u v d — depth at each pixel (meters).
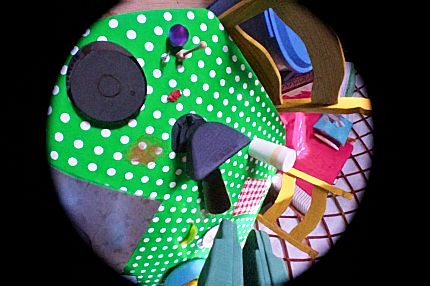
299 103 0.524
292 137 1.495
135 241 0.357
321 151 1.682
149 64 0.282
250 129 0.507
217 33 0.342
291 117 1.365
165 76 0.307
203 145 0.264
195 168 0.249
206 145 0.265
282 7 0.260
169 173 0.377
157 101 0.312
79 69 0.200
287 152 0.421
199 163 0.250
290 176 0.906
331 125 1.651
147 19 0.254
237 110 0.449
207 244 0.544
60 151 0.231
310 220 0.775
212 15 0.321
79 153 0.253
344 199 1.869
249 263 0.076
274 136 0.605
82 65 0.201
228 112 0.431
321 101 0.454
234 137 0.283
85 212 0.269
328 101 0.436
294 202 1.255
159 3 0.825
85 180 0.260
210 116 0.399
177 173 0.391
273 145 0.468
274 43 0.534
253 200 0.648
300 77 1.960
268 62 0.441
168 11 0.269
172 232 0.439
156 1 0.810
